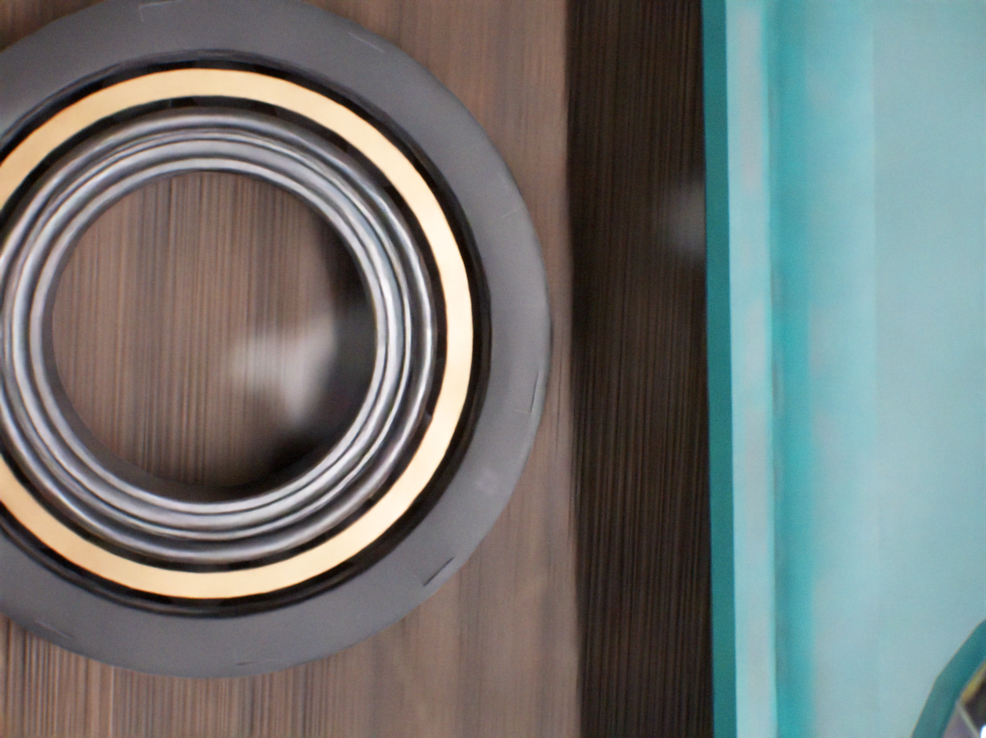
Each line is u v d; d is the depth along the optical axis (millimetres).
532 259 119
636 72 126
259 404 125
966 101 123
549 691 128
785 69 119
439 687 127
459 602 127
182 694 126
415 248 118
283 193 124
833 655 124
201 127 117
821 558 123
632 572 128
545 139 126
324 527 118
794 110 120
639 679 128
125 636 118
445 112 118
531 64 125
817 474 123
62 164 116
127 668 118
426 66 125
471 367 121
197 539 119
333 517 118
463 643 127
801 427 121
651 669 128
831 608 123
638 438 127
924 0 123
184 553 117
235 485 125
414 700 127
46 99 116
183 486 124
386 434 119
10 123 116
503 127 125
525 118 125
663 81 126
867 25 123
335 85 118
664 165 126
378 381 118
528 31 125
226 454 125
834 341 123
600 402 127
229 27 116
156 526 118
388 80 117
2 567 117
